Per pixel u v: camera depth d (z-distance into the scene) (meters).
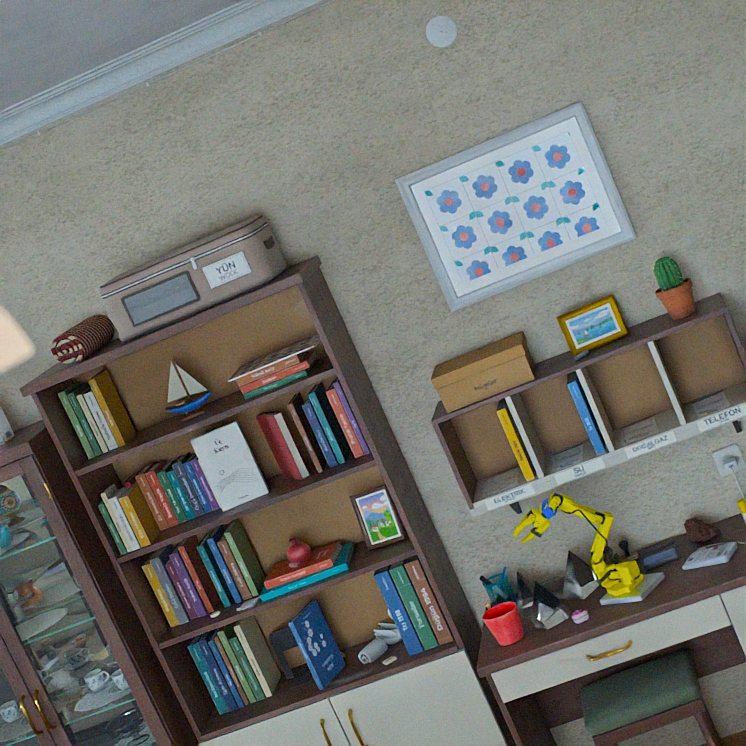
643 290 4.736
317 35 4.679
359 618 5.061
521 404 4.800
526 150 4.674
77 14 3.329
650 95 4.604
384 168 4.746
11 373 5.039
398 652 4.850
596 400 4.682
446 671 4.719
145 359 4.948
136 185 4.849
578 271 4.747
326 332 4.571
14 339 1.747
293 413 4.728
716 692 5.000
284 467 4.843
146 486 4.880
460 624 4.777
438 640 4.753
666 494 4.872
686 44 4.559
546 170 4.680
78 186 4.872
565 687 5.007
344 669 4.906
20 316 4.991
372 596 5.039
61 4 3.083
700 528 4.715
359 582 5.033
